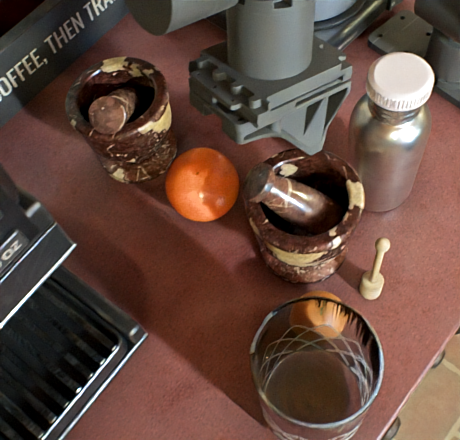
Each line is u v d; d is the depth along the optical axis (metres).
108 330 0.560
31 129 0.712
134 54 0.753
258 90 0.379
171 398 0.546
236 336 0.567
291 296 0.581
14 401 0.543
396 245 0.595
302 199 0.513
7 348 0.542
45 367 0.555
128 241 0.627
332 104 0.449
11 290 0.371
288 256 0.521
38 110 0.725
